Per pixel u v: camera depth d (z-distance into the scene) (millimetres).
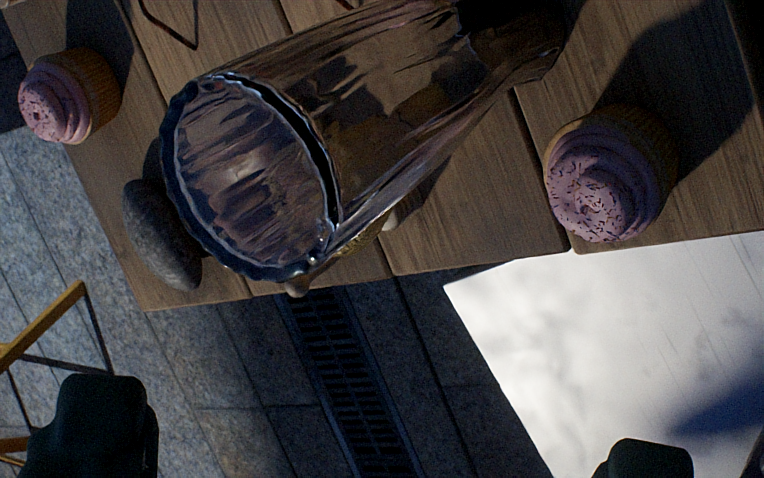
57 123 689
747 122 489
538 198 573
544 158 522
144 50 692
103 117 715
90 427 185
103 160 765
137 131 730
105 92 708
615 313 777
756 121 486
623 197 482
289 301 1906
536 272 801
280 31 621
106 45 710
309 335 1912
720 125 497
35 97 685
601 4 504
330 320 1864
